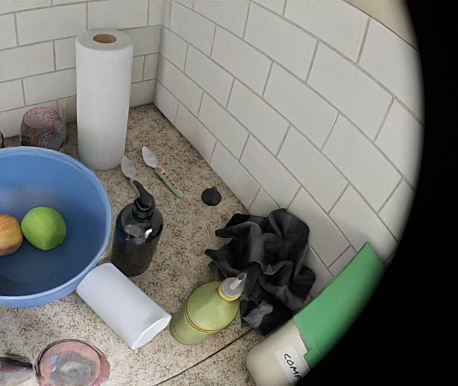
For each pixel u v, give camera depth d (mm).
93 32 584
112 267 413
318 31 339
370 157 278
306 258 405
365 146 287
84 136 650
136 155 723
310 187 401
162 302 439
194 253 510
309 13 346
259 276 423
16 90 713
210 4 559
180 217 579
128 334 323
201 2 582
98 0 658
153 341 383
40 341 391
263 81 478
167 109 814
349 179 319
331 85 338
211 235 537
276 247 435
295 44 390
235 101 561
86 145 660
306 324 202
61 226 510
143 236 400
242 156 568
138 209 398
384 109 247
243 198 579
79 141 679
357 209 300
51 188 583
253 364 289
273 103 465
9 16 611
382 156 256
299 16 366
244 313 389
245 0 468
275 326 344
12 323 415
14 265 497
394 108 230
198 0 589
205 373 319
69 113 802
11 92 711
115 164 686
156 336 389
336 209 344
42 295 341
